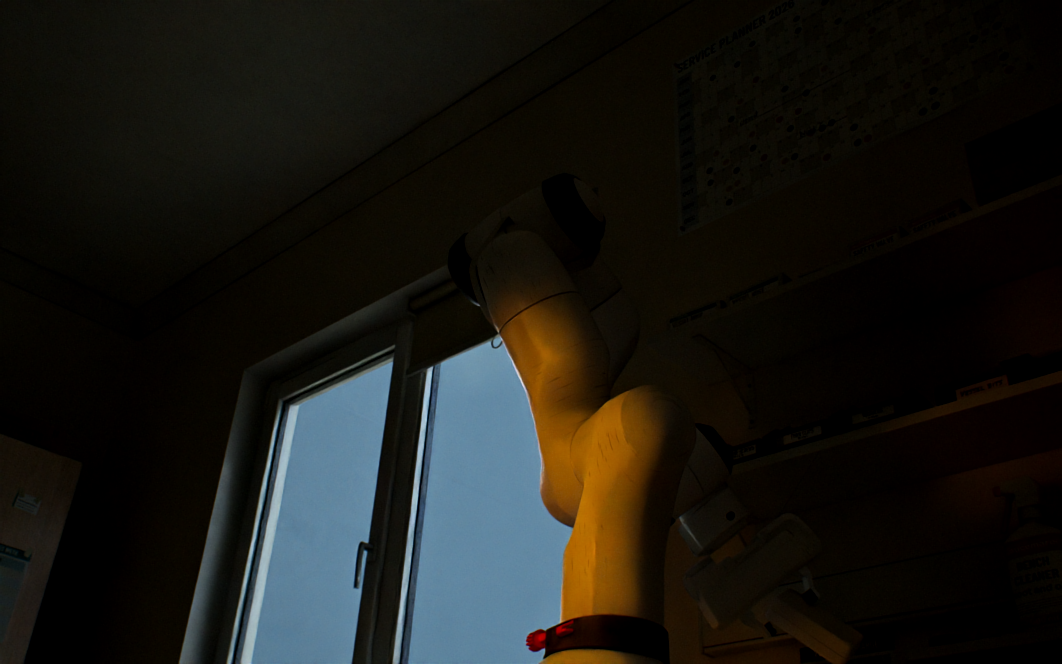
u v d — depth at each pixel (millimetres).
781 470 1807
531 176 3045
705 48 2738
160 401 4175
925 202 2061
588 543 1124
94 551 4006
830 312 1976
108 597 3762
